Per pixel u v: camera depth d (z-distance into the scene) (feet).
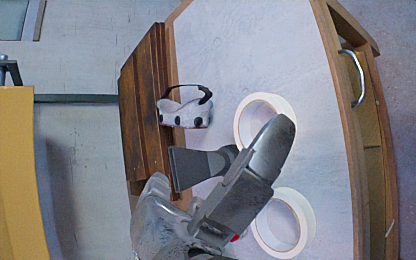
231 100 1.363
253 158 0.460
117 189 3.031
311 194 0.972
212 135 1.517
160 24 1.978
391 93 2.632
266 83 1.154
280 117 0.485
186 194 1.817
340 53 1.136
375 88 2.297
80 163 2.784
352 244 0.804
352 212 0.820
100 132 3.020
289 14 1.009
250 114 1.222
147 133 1.983
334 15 1.736
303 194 1.005
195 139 1.673
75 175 2.716
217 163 1.173
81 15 3.026
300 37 0.977
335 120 0.876
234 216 0.449
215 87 1.474
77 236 2.568
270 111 1.143
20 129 1.389
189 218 0.567
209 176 1.151
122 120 2.575
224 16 1.374
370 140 1.997
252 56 1.216
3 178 1.256
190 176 1.089
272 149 0.469
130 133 2.205
